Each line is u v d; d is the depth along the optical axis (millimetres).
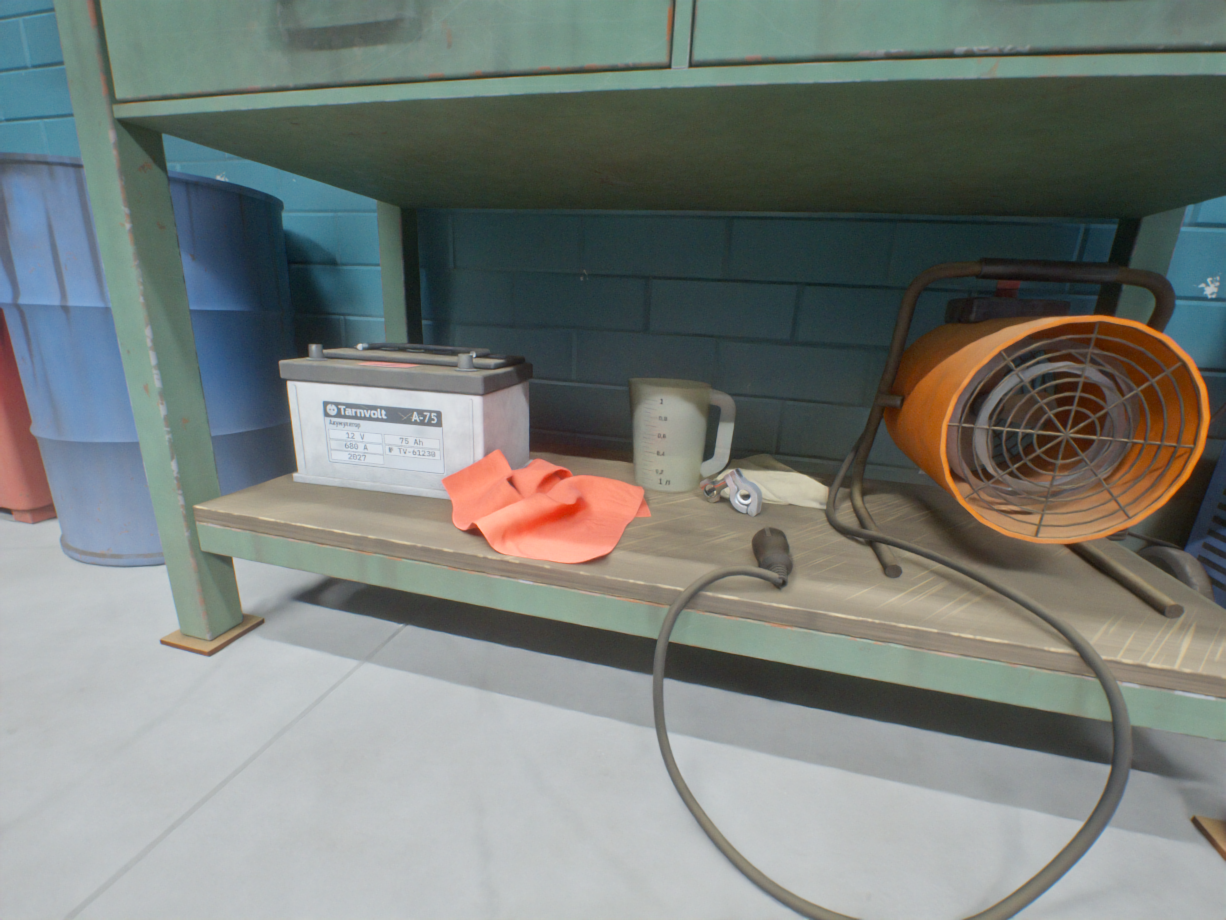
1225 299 733
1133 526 837
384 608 759
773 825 461
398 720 555
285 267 949
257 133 520
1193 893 414
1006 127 404
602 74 380
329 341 1106
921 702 624
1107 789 384
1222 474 705
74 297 713
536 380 1020
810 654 468
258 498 639
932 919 391
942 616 457
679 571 514
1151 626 456
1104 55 311
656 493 736
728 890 405
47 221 683
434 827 443
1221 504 701
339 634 693
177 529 608
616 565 519
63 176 673
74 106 490
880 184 590
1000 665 430
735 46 354
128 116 484
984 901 405
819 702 616
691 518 651
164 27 449
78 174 678
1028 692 430
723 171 577
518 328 999
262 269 869
